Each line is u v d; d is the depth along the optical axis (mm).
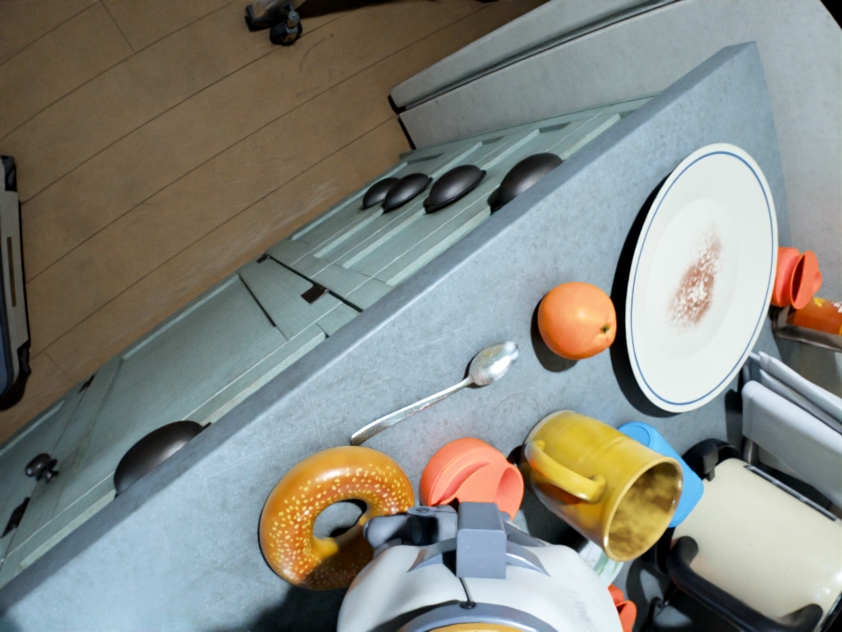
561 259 342
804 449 415
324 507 261
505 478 329
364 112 1146
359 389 290
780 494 418
